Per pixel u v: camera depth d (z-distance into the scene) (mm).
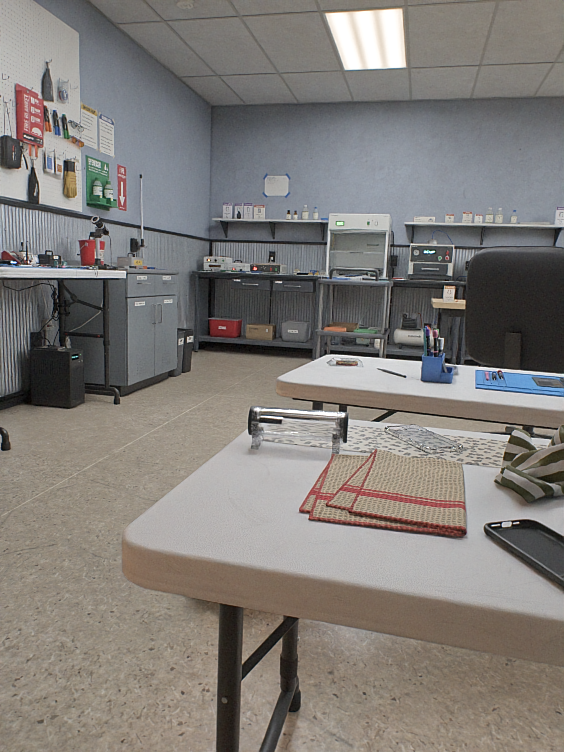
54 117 3812
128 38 4718
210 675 1299
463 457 937
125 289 3897
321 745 1118
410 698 1254
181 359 4966
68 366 3601
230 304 6901
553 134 5834
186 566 579
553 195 5923
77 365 3680
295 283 6011
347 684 1289
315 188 6469
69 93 3982
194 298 6510
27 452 2781
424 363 1617
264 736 1032
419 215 6258
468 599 521
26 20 3512
